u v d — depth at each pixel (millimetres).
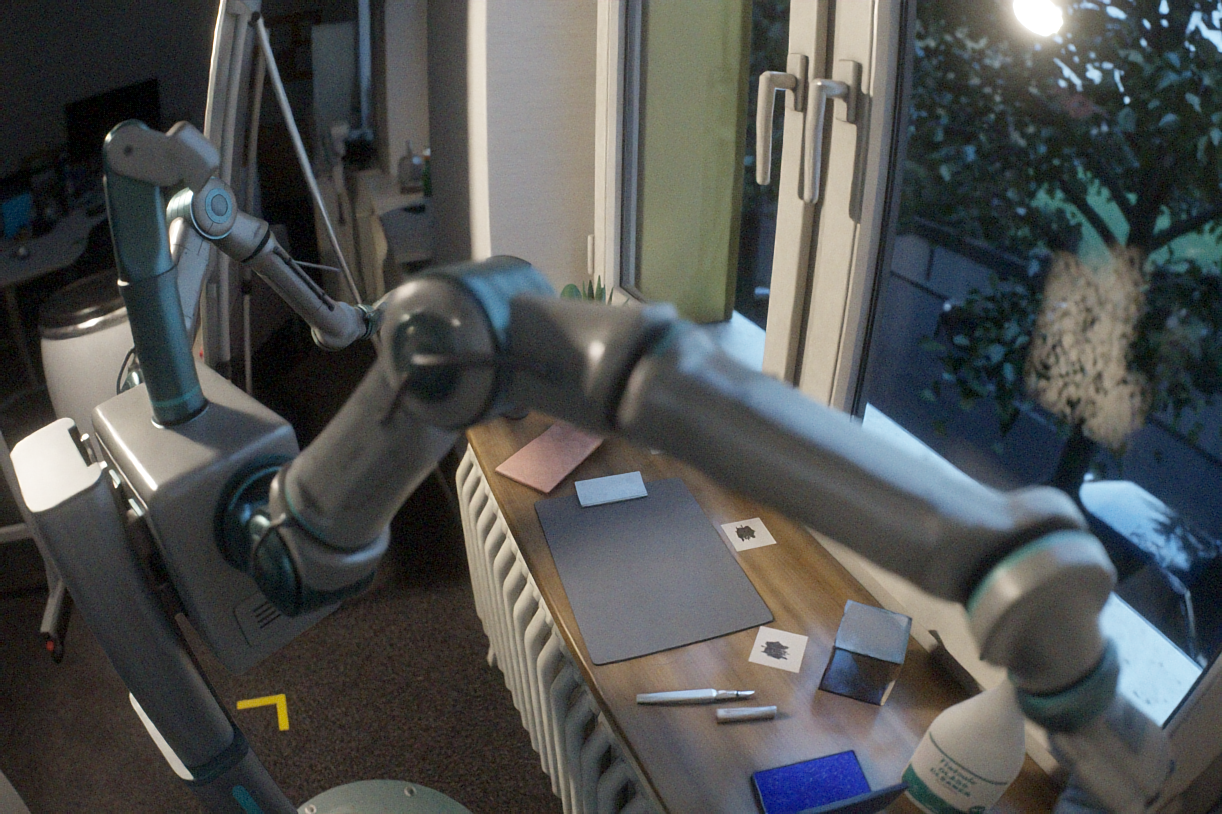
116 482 571
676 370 328
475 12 1246
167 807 1152
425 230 2325
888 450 318
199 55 5655
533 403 370
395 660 1705
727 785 604
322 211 1580
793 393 338
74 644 1521
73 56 4862
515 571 1126
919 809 557
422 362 353
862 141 688
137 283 502
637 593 847
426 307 361
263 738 1410
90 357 1409
